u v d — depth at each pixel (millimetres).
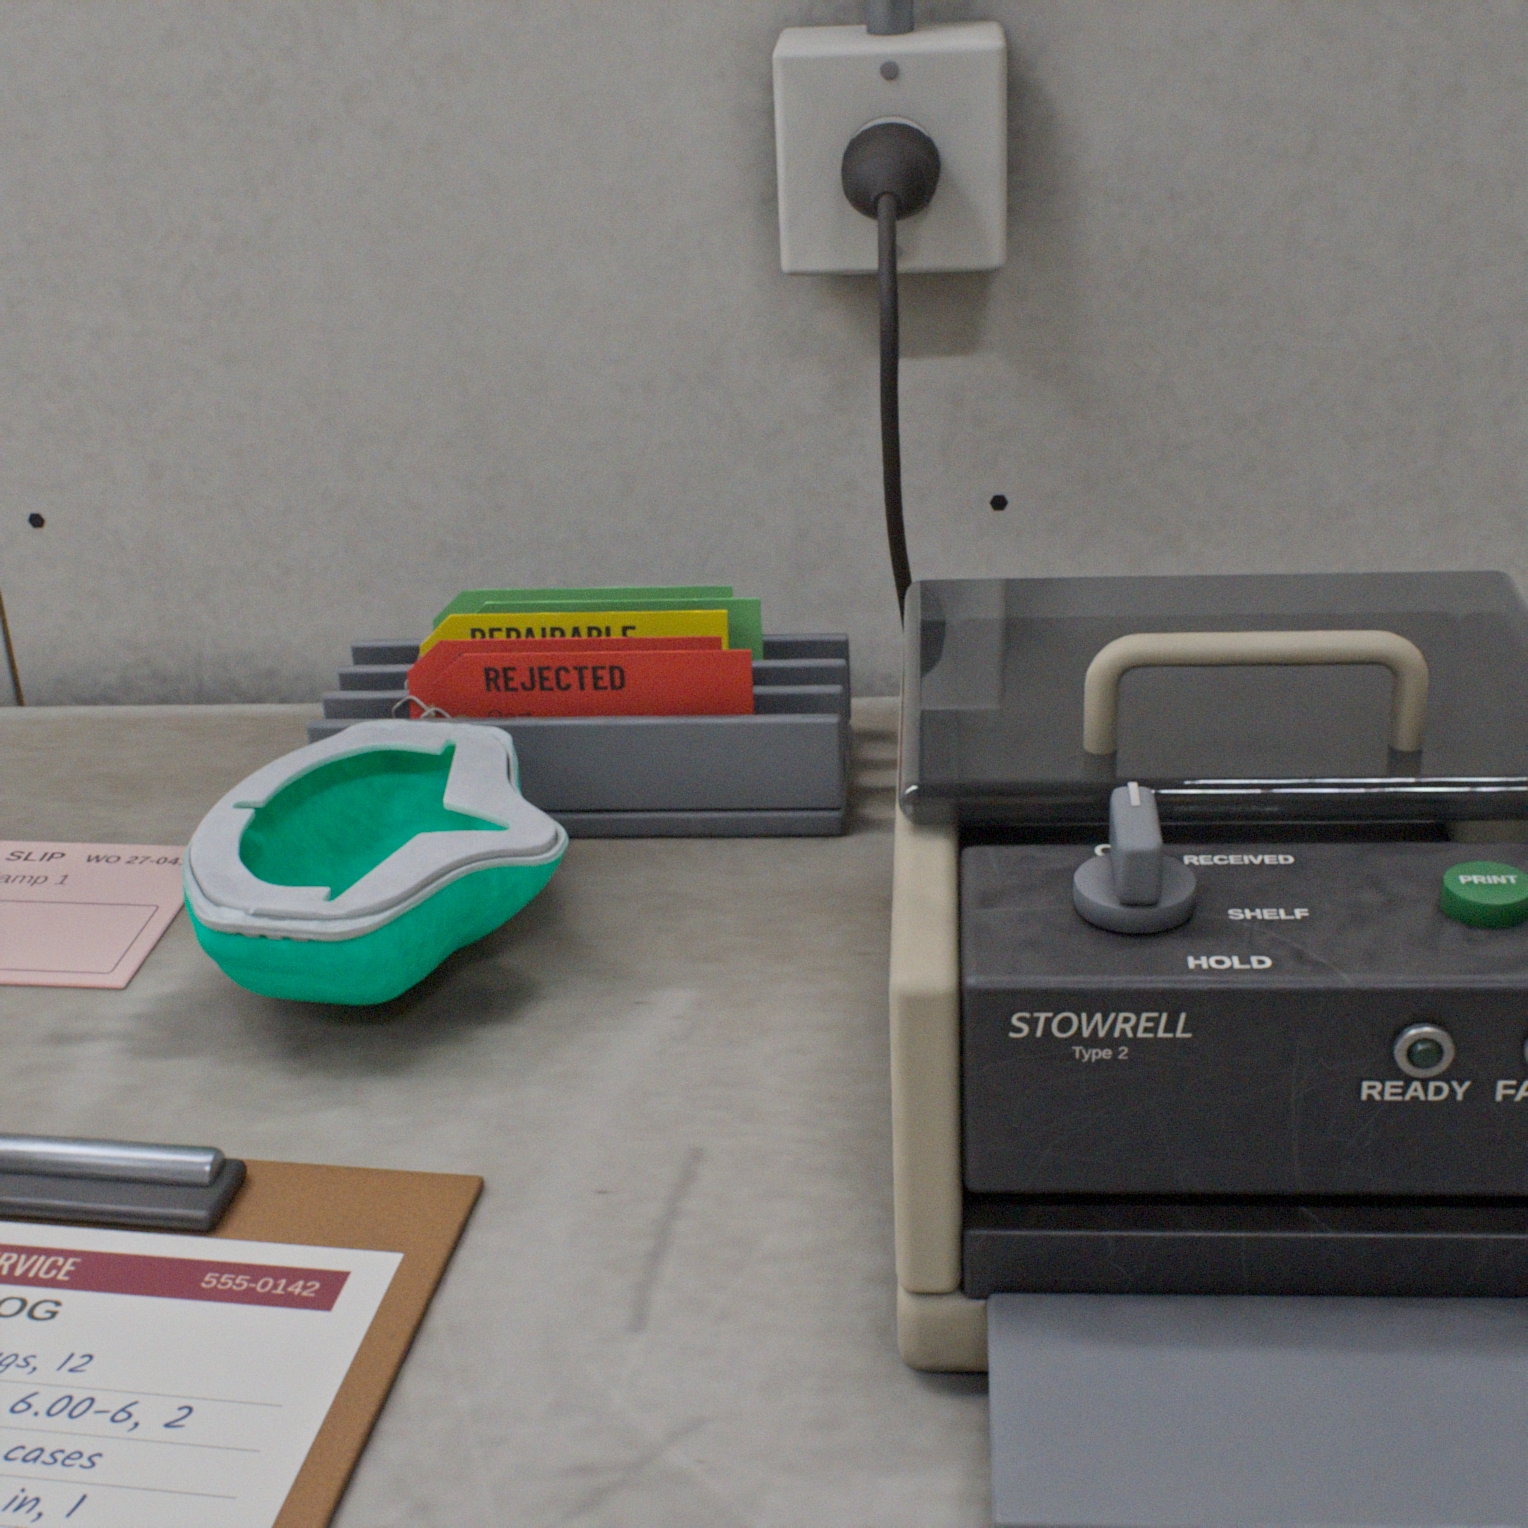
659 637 879
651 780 876
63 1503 584
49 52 909
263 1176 702
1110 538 968
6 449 985
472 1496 586
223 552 999
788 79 848
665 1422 606
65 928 845
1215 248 911
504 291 939
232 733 988
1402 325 920
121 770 962
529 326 945
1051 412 946
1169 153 896
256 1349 632
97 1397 618
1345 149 891
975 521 969
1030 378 940
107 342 960
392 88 906
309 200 928
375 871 747
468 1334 640
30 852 898
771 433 958
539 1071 752
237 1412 610
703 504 974
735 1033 767
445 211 926
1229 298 920
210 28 901
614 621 903
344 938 721
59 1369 629
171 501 990
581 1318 644
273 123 915
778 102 853
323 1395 615
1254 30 874
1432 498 951
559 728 869
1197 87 885
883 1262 659
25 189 934
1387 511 954
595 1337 637
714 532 979
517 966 810
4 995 809
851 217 869
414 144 915
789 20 884
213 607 1011
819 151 859
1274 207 903
